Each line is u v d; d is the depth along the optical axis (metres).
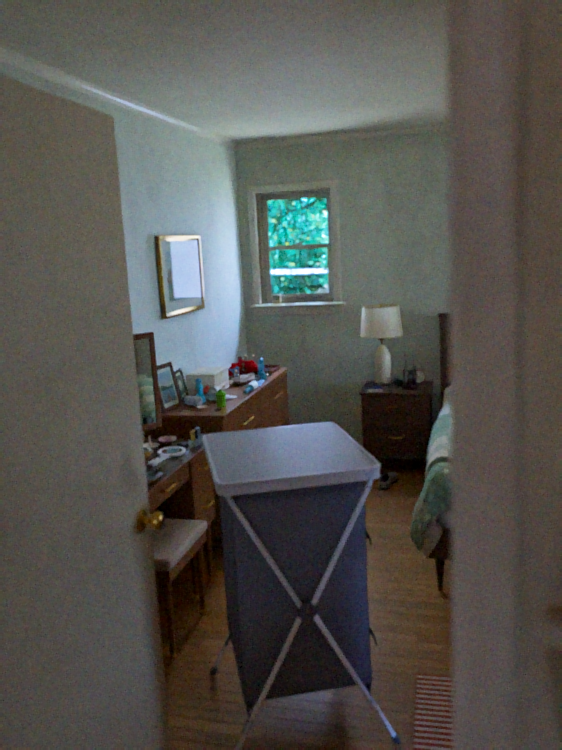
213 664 2.875
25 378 1.449
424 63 3.173
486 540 0.766
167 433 3.746
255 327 5.547
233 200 5.287
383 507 4.465
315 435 2.571
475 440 0.751
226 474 2.182
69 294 1.626
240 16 2.392
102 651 1.763
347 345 5.390
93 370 1.734
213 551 3.950
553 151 0.689
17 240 1.427
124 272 1.912
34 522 1.475
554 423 0.737
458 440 0.816
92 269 1.735
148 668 2.037
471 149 0.699
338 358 5.427
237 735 2.450
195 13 2.338
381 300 5.261
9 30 2.410
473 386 0.741
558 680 0.632
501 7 0.664
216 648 2.989
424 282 5.158
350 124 4.709
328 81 3.423
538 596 0.776
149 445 3.386
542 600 0.776
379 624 3.107
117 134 3.520
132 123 3.681
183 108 3.883
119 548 1.863
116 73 3.057
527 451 0.750
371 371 5.381
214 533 3.788
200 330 4.611
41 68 2.856
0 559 1.360
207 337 4.736
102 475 1.774
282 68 3.124
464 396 0.755
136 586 1.963
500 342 0.721
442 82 3.582
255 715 2.253
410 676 2.727
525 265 0.715
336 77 3.349
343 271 5.291
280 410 4.795
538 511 0.759
